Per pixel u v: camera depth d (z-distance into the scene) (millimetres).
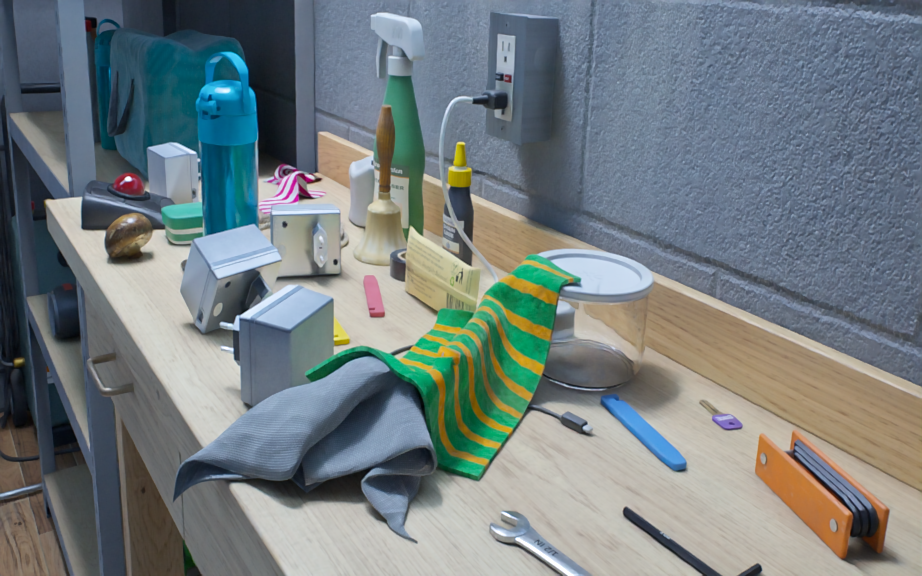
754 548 574
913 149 646
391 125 1063
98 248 1081
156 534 1385
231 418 699
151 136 1463
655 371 826
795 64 722
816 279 727
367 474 597
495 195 1112
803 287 739
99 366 1197
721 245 809
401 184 1133
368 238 1087
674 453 671
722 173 799
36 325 2020
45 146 1729
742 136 775
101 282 971
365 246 1087
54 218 1210
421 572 533
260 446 612
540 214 1037
